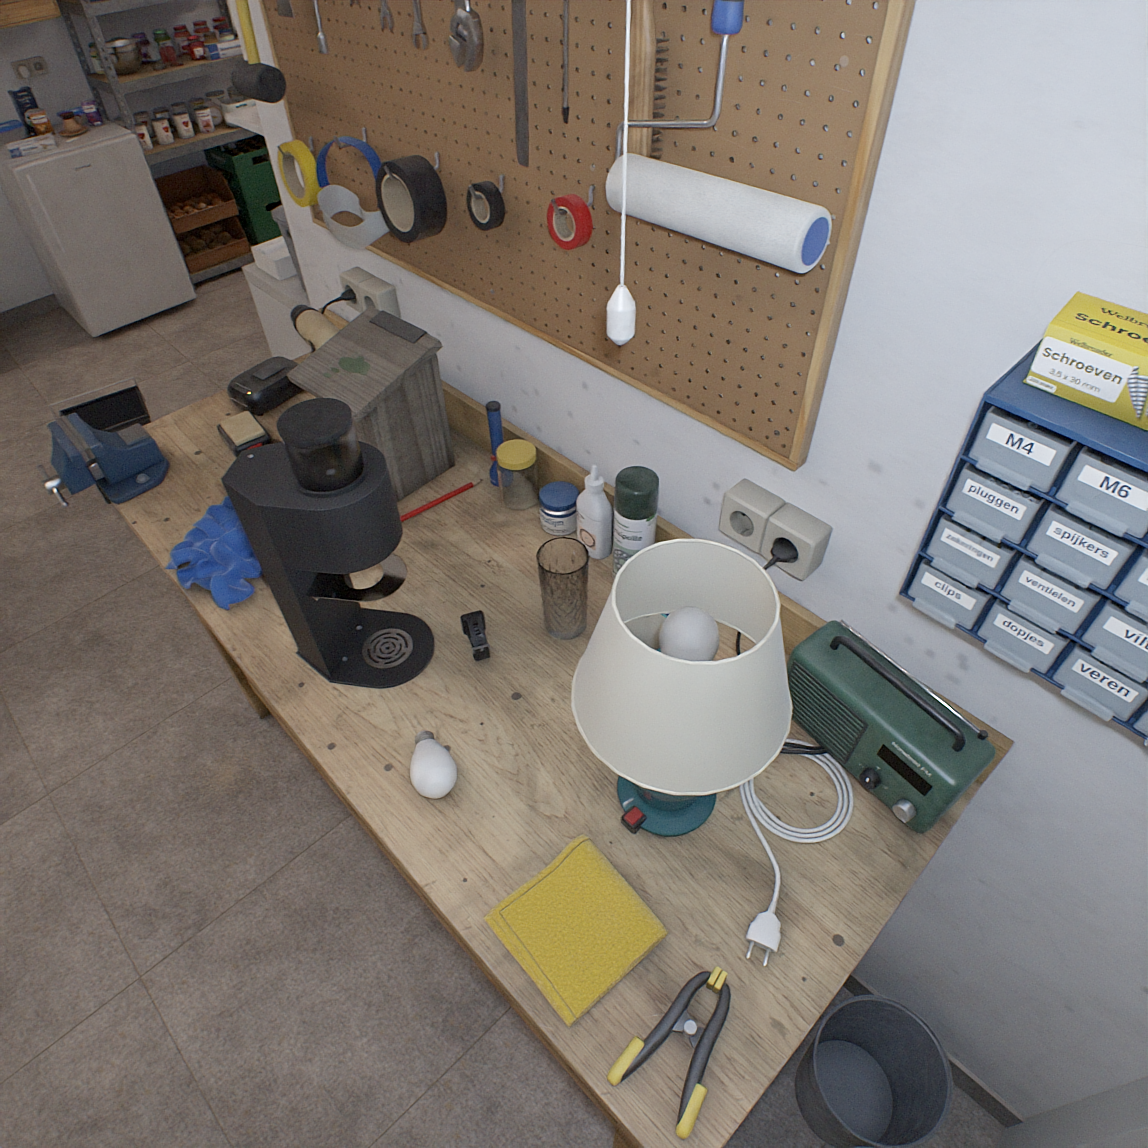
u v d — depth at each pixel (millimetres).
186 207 3885
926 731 847
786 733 755
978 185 618
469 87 969
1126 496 519
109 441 1354
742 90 702
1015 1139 1303
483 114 977
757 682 663
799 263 653
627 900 830
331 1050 1512
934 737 841
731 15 598
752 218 658
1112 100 519
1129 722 611
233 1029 1538
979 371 702
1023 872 1007
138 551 2564
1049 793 903
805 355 840
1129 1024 1001
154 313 3707
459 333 1354
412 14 972
